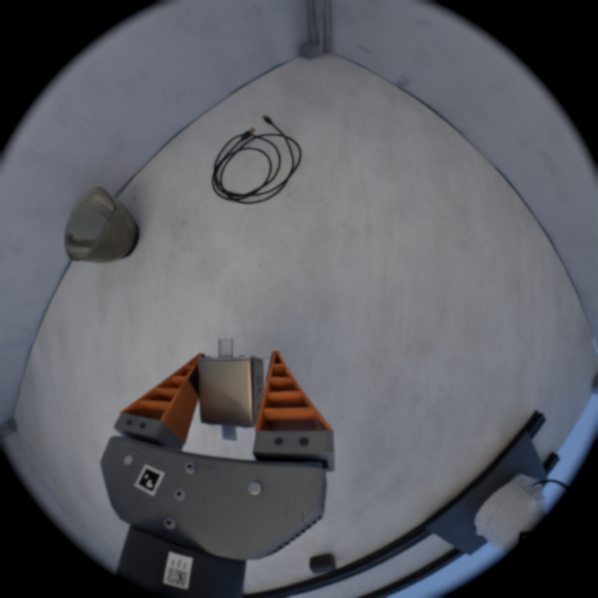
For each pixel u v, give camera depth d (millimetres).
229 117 423
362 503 349
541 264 343
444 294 364
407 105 391
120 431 112
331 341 376
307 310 382
